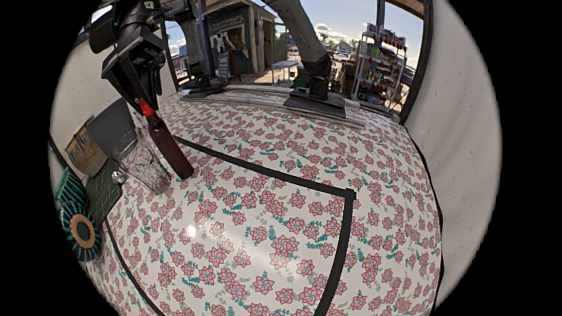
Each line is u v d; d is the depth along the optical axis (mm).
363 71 1751
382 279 84
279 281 113
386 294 61
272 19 3586
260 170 247
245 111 421
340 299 81
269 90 506
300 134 324
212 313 66
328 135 319
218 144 305
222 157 273
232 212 187
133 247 102
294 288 104
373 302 60
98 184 169
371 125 357
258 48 3461
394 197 180
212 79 4036
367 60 4593
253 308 82
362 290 82
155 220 157
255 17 2738
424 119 243
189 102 543
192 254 130
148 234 133
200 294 86
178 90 733
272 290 103
